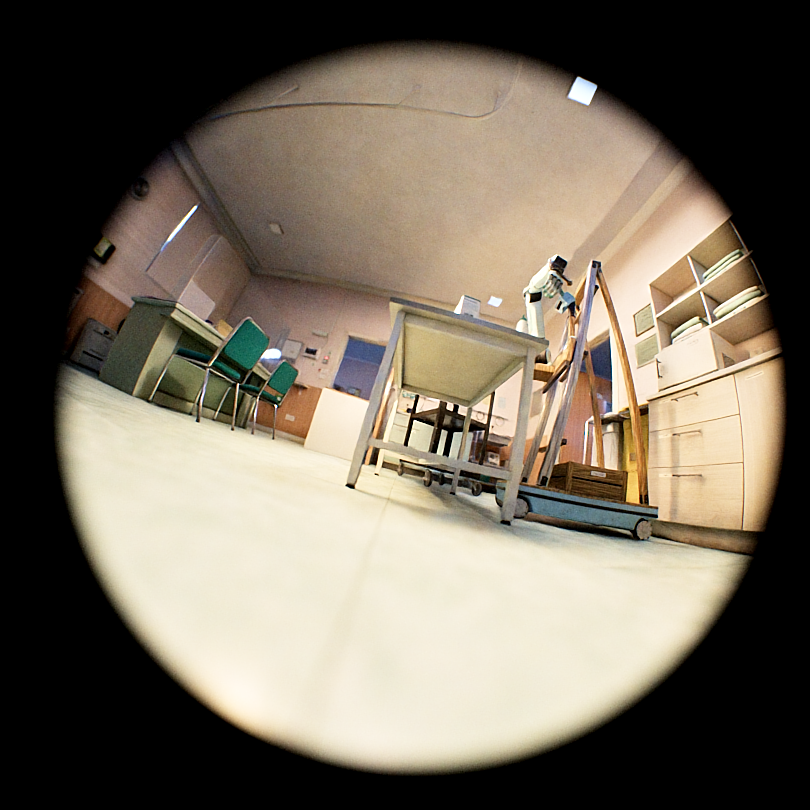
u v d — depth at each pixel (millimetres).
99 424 339
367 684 96
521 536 636
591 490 1078
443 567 305
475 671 120
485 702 94
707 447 861
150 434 482
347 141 1845
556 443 1129
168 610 89
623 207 1951
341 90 1363
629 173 1452
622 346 1198
